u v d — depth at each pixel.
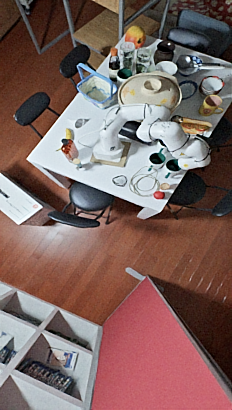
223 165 1.880
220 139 1.448
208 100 1.151
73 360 1.227
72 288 1.703
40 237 1.776
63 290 1.700
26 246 1.764
